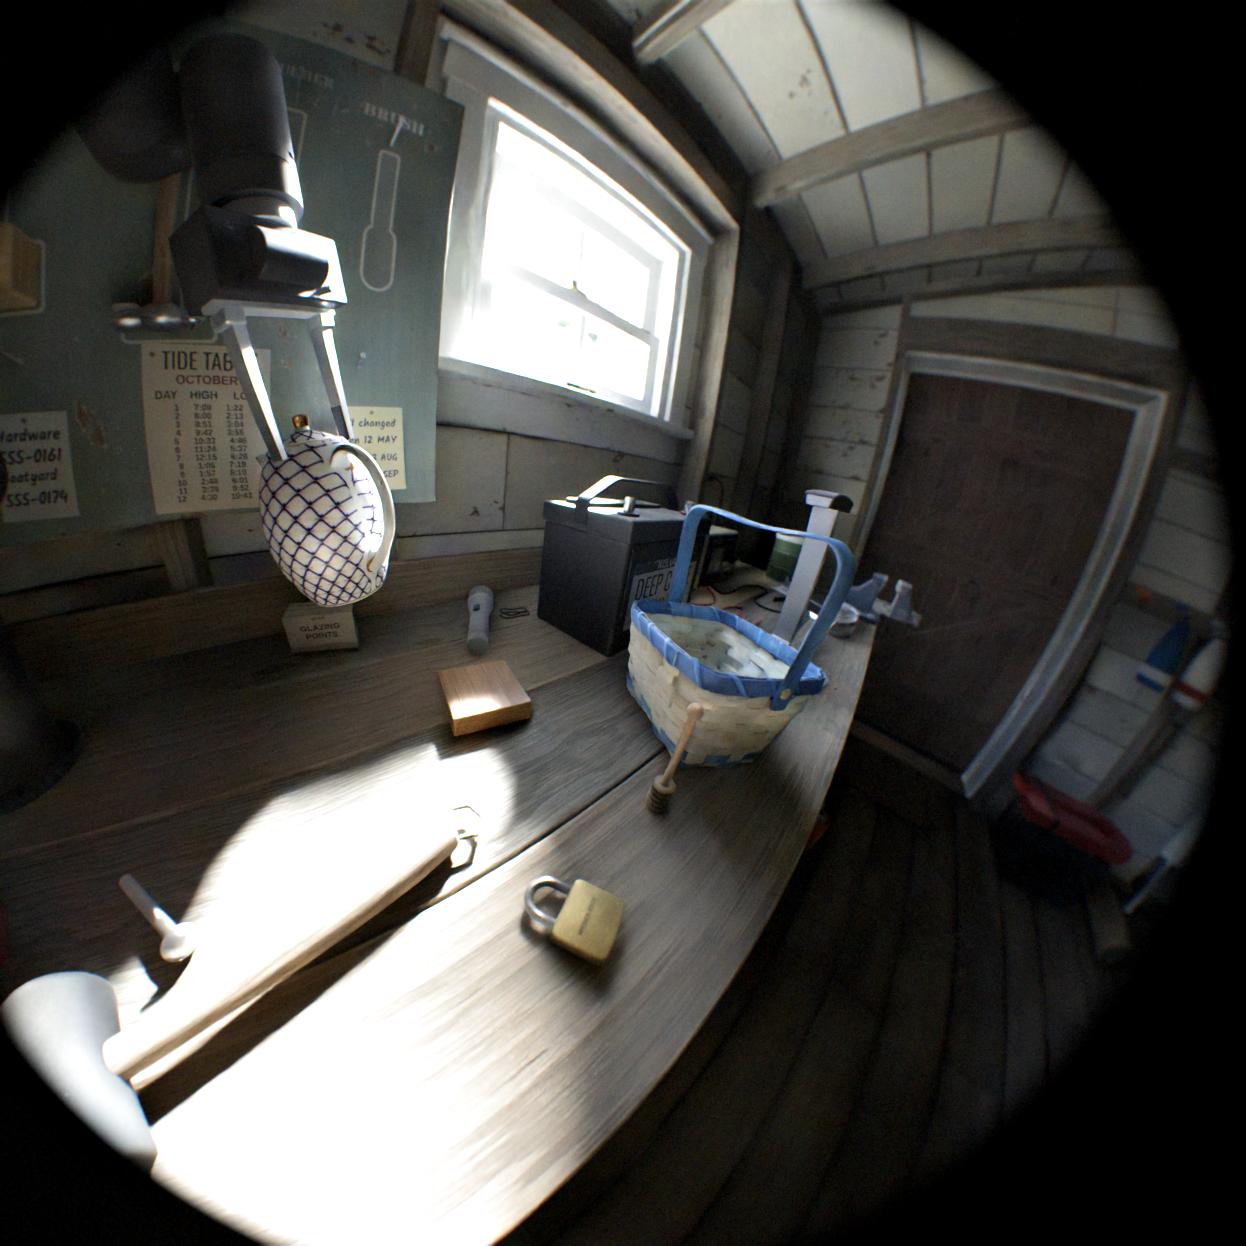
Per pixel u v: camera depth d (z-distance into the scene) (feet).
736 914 0.596
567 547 1.630
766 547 6.004
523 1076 0.338
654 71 1.261
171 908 0.421
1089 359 1.632
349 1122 0.238
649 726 1.181
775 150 1.822
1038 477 2.821
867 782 4.177
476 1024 0.403
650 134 1.539
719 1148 1.054
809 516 5.380
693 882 0.671
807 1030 1.668
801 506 5.454
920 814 3.524
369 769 0.878
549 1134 0.266
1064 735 2.570
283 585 1.400
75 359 0.596
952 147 1.083
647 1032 0.403
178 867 0.497
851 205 2.155
